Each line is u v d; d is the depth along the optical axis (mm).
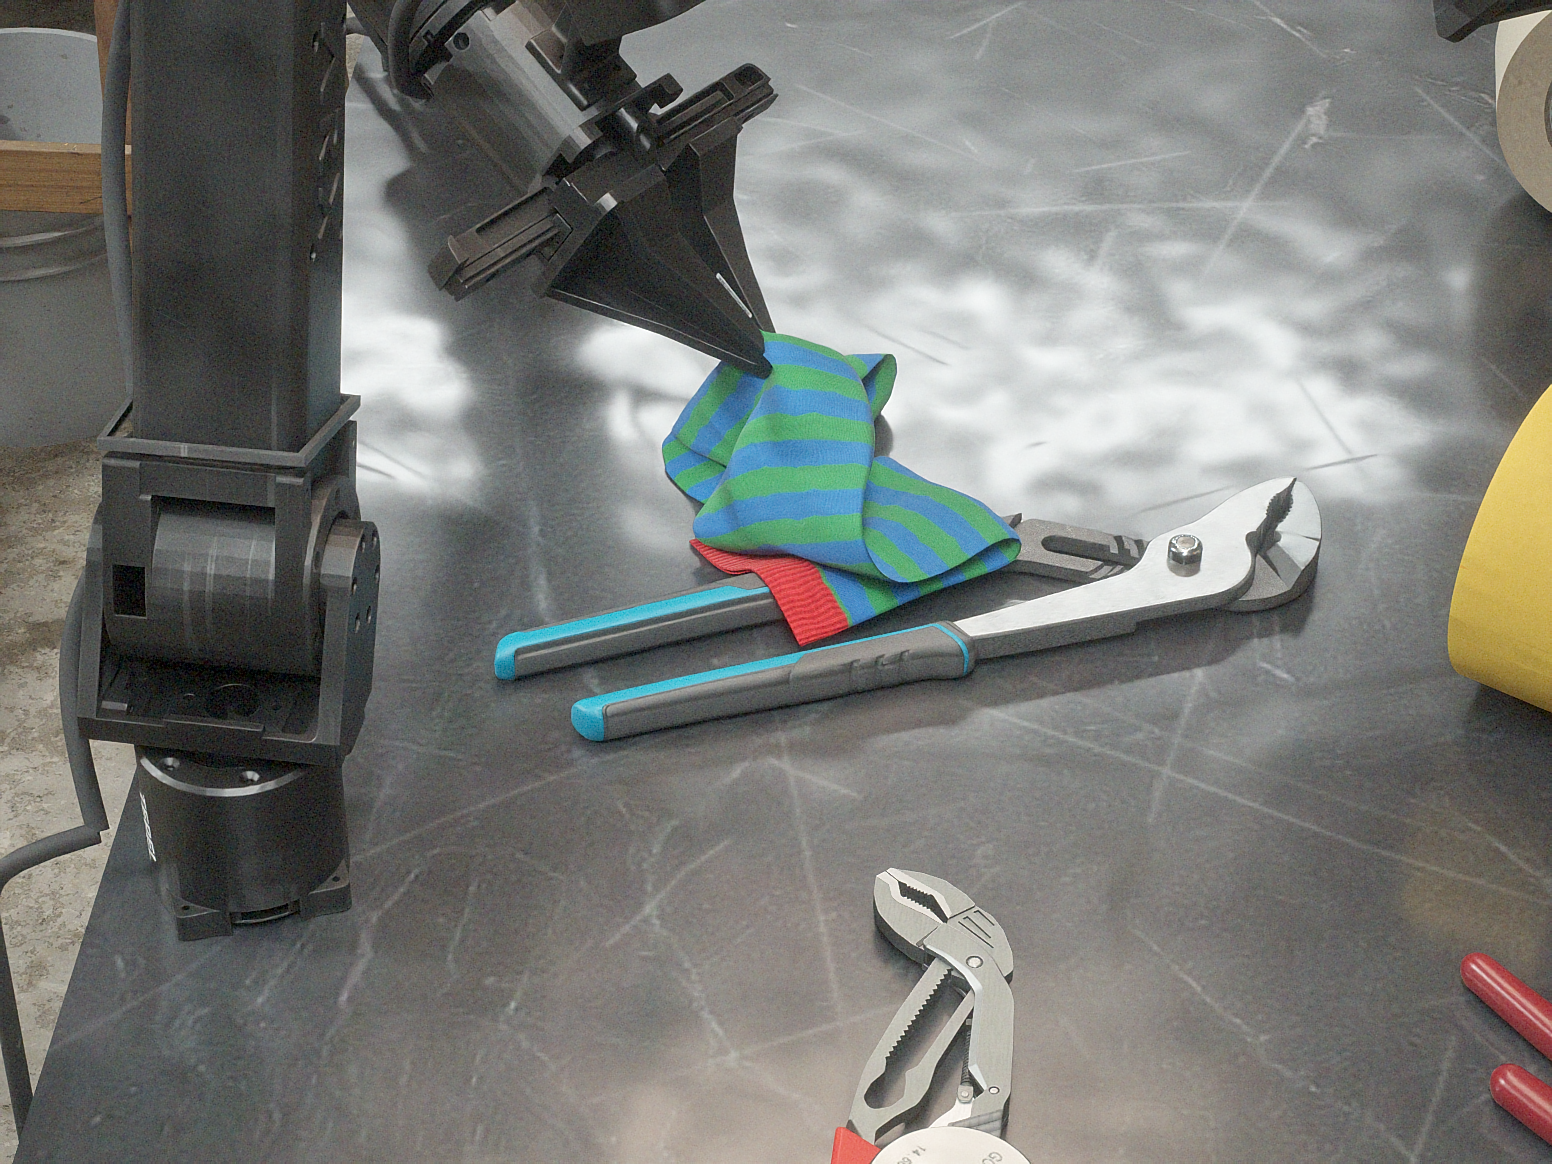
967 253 1330
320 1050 987
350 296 1302
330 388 983
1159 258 1329
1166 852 1057
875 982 1011
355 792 1076
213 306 948
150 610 976
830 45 1461
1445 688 1122
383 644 1135
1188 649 1137
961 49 1459
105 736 996
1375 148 1397
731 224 1153
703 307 1140
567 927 1028
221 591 970
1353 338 1286
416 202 1357
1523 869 1053
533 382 1258
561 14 1130
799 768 1087
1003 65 1448
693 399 1208
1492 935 1030
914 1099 960
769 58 1451
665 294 1154
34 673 2369
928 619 1148
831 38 1466
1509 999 992
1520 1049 992
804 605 1132
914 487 1181
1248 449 1228
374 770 1085
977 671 1127
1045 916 1034
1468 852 1059
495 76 1131
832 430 1130
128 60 1003
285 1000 1003
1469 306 1304
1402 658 1134
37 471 2557
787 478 1133
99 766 2292
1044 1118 968
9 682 2361
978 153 1391
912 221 1349
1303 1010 1004
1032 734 1102
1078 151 1393
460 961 1016
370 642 1009
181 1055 985
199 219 940
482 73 1133
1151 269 1323
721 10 1485
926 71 1444
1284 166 1385
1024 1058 987
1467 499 1205
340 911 1033
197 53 924
